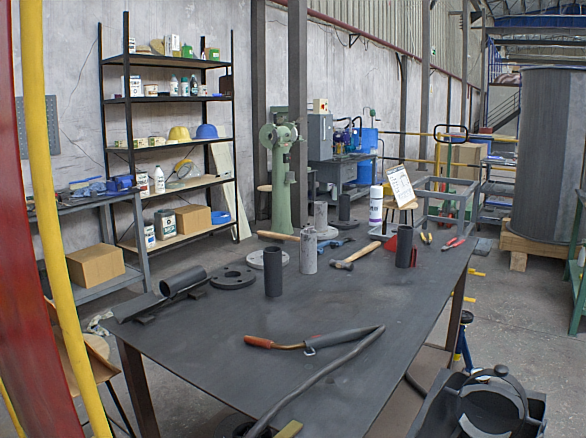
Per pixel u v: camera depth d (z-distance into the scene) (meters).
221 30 3.929
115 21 2.884
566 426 1.445
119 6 2.882
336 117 6.340
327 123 5.067
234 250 3.812
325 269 1.406
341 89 6.363
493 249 3.754
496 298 2.729
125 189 2.409
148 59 2.935
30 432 0.926
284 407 0.698
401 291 1.222
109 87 2.967
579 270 2.664
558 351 2.009
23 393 0.845
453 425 0.807
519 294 2.767
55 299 0.414
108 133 3.036
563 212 2.968
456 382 0.838
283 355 0.897
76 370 0.441
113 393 1.164
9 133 0.435
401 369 0.834
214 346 0.928
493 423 0.784
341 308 1.122
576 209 2.789
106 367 1.062
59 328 1.248
